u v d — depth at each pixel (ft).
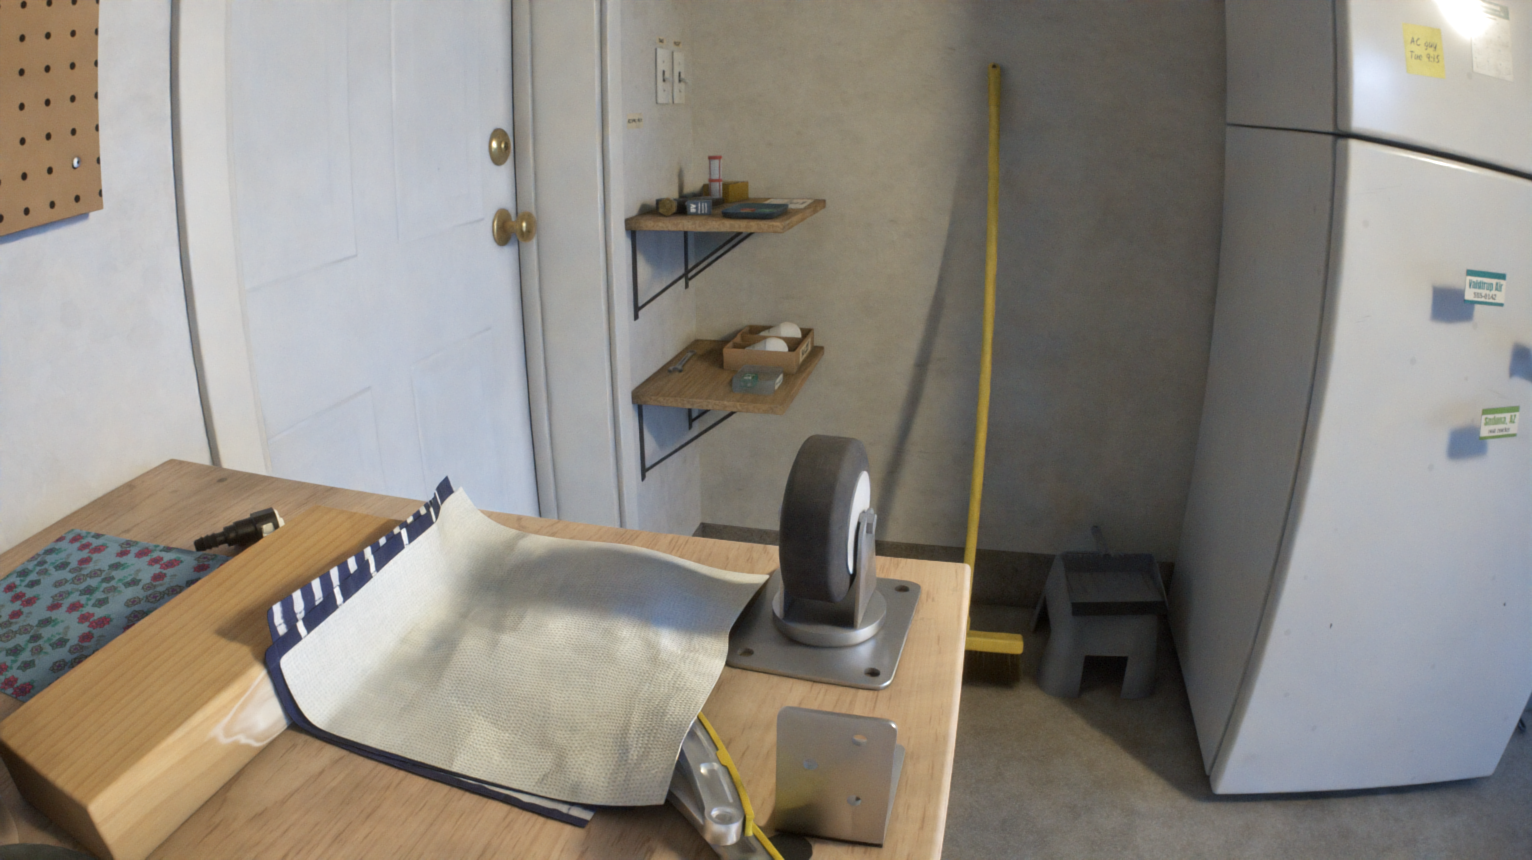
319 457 3.547
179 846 0.874
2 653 1.186
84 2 1.538
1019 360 6.369
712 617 1.404
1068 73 5.627
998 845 4.486
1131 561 6.044
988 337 5.824
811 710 0.937
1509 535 3.482
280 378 3.282
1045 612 6.773
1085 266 6.027
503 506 5.220
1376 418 3.579
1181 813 4.512
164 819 0.880
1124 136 5.660
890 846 0.973
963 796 4.913
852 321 6.605
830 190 6.338
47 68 1.482
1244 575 4.612
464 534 1.652
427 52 3.973
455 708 1.200
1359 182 3.282
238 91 2.816
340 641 1.250
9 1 1.306
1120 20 5.397
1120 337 6.113
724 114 6.350
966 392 6.548
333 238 3.522
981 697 5.852
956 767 5.174
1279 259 4.318
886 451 6.853
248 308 3.060
